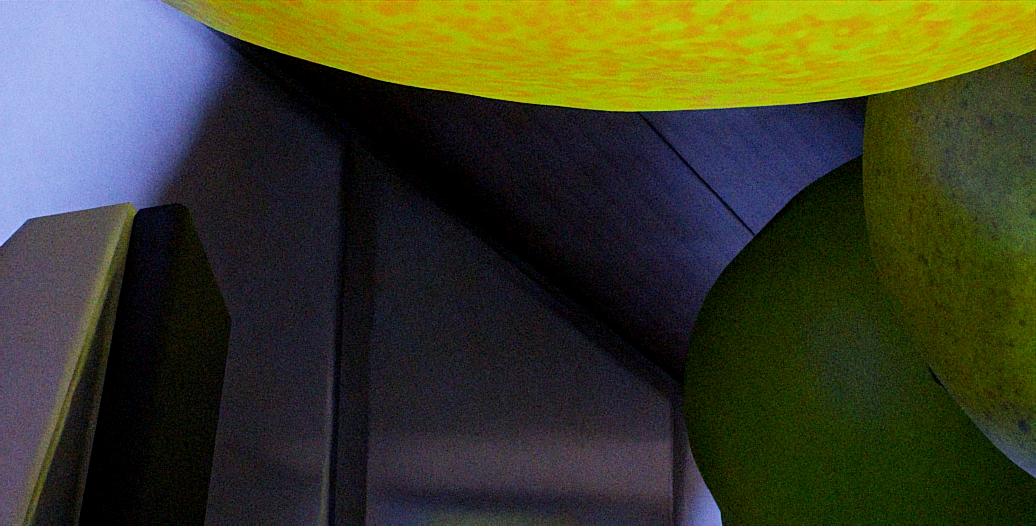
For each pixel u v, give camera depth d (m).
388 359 0.381
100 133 0.306
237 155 0.339
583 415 0.459
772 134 0.381
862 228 0.350
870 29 0.137
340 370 0.370
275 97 0.351
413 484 0.387
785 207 0.367
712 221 0.422
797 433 0.347
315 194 0.361
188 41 0.328
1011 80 0.258
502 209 0.418
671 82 0.145
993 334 0.264
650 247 0.436
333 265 0.365
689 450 0.519
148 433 0.094
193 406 0.099
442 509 0.396
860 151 0.387
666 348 0.498
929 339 0.274
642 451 0.489
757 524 0.358
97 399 0.096
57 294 0.098
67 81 0.300
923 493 0.343
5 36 0.288
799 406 0.347
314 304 0.358
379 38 0.139
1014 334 0.261
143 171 0.315
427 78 0.149
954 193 0.262
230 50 0.339
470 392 0.410
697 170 0.397
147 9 0.319
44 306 0.098
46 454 0.090
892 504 0.344
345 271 0.374
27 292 0.099
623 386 0.481
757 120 0.375
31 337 0.096
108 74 0.309
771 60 0.139
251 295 0.341
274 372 0.346
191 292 0.102
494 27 0.136
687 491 0.516
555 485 0.444
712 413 0.359
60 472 0.091
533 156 0.393
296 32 0.143
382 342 0.379
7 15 0.289
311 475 0.354
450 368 0.403
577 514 0.453
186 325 0.100
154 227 0.102
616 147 0.388
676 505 0.512
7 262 0.101
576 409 0.456
